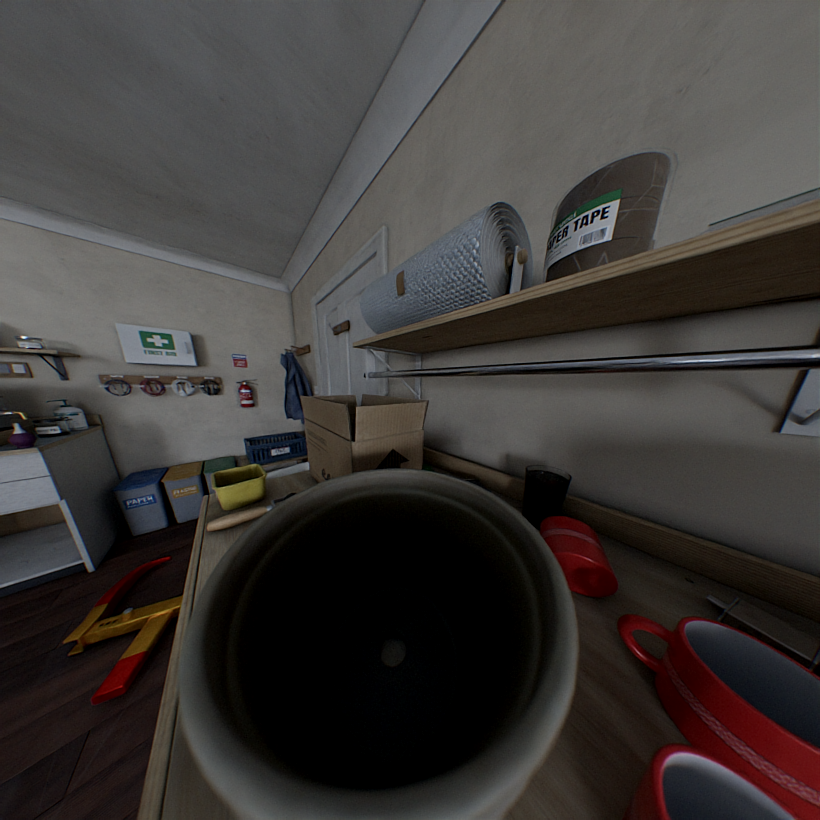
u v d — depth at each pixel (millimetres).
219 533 385
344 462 397
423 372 460
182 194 934
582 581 275
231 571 140
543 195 417
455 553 253
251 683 115
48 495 902
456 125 529
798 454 263
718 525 315
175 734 166
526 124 422
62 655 718
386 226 777
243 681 110
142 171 834
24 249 1054
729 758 146
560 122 384
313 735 137
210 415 1630
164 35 504
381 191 771
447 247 338
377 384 976
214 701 81
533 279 450
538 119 407
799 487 265
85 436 1143
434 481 282
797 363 160
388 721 168
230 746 70
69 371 1200
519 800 141
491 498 226
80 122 677
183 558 1116
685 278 204
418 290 405
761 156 254
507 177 460
